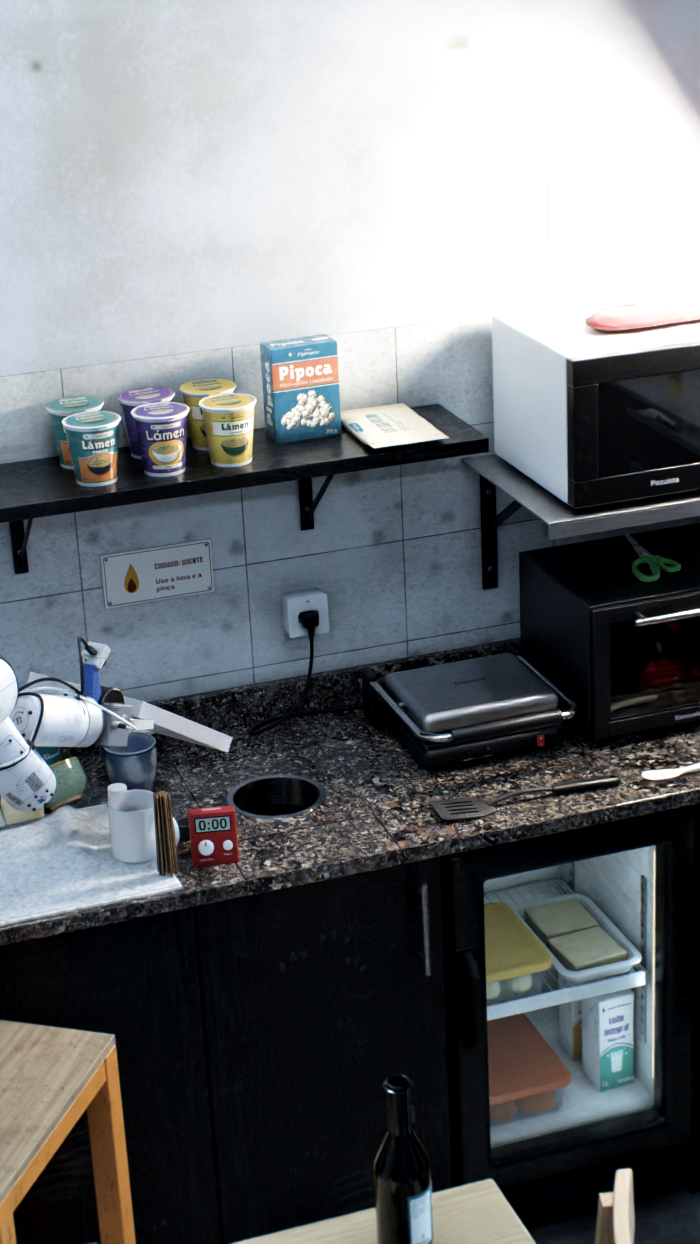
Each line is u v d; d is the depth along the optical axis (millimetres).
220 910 3446
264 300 3732
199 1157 3591
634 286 3957
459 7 3673
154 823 3455
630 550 3959
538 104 3778
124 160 3571
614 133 3844
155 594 3843
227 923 3459
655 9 3791
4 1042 3091
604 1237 2873
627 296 3960
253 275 3710
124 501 3512
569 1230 3986
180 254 3655
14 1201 2809
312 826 3576
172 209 3625
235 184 3646
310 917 3506
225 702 3940
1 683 2833
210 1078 3547
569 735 3865
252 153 3638
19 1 3432
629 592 3762
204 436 3679
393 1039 3641
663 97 3852
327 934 3528
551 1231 3985
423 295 3826
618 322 3661
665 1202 4051
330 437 3734
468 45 3700
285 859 3471
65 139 3528
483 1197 2389
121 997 3440
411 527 3971
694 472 3673
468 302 3859
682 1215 4012
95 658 3155
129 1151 3542
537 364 3672
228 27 3555
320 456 3634
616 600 3729
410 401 3886
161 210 3619
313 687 3989
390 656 4046
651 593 3753
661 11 3796
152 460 3555
